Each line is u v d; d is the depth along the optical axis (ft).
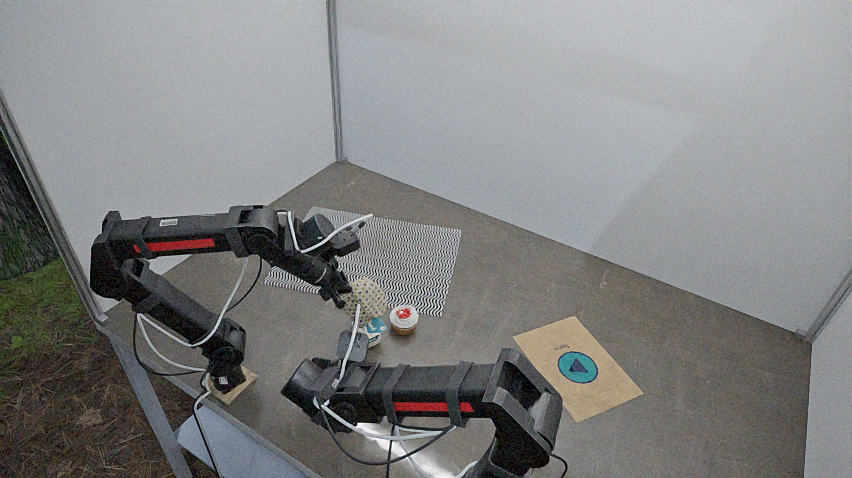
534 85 4.415
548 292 4.559
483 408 2.104
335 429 2.637
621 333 4.233
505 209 5.234
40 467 5.677
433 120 5.137
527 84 4.443
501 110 4.696
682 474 3.331
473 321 4.261
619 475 3.310
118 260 2.838
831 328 3.948
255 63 4.548
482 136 4.939
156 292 3.025
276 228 2.939
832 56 3.270
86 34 3.295
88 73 3.392
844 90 3.326
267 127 4.948
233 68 4.369
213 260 4.674
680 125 3.968
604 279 4.719
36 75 3.136
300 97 5.182
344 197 5.511
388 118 5.418
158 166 4.095
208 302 4.285
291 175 5.490
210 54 4.130
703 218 4.239
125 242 2.768
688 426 3.602
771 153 3.738
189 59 3.988
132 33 3.544
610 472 3.323
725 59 3.591
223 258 4.701
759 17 3.368
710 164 3.998
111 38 3.437
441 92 4.926
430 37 4.691
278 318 4.189
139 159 3.933
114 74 3.541
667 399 3.765
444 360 3.947
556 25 4.069
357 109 5.574
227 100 4.436
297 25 4.803
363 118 5.595
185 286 4.411
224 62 4.271
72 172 3.535
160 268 4.467
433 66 4.828
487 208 5.346
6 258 7.744
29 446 5.855
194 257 4.693
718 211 4.147
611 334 4.220
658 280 4.742
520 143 4.767
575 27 4.003
